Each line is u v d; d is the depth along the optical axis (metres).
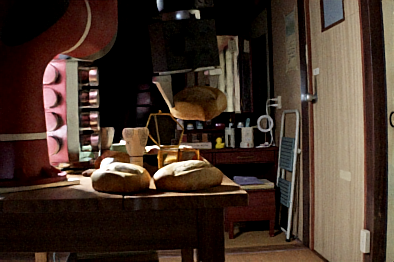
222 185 0.895
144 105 5.108
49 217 0.806
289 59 3.430
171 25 0.851
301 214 3.245
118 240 0.817
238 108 4.031
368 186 2.133
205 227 0.830
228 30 5.157
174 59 0.856
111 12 1.053
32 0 0.859
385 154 2.075
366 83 2.124
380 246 2.085
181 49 0.859
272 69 3.922
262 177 4.095
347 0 2.323
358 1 2.152
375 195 2.076
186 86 3.831
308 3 2.943
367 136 2.135
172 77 5.131
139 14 5.224
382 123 2.070
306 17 2.955
